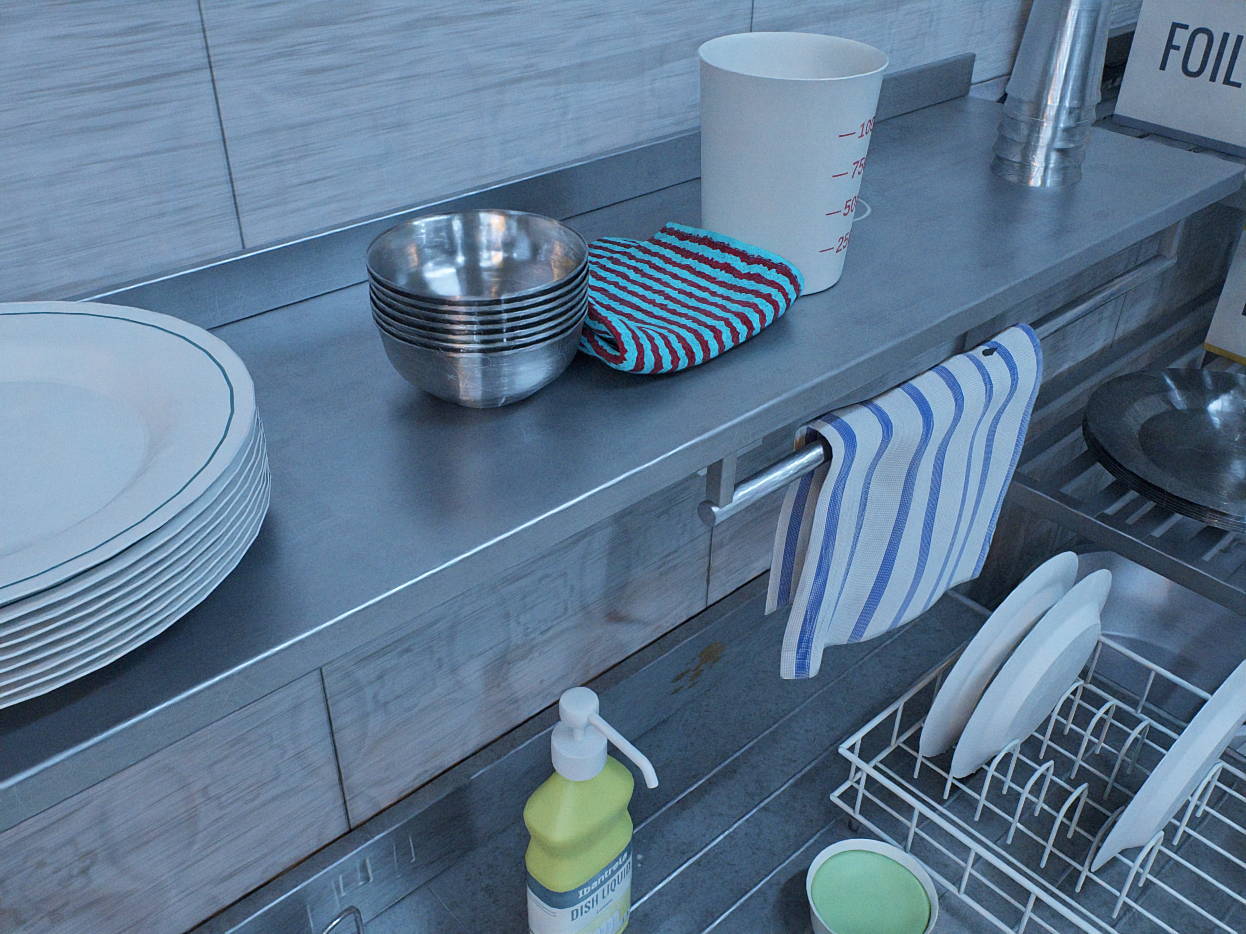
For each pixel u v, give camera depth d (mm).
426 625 940
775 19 914
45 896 790
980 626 1362
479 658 1007
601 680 1134
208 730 827
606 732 824
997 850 1072
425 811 1001
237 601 467
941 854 1086
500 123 772
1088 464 1409
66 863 790
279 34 640
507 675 1046
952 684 1029
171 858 856
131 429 491
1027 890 1054
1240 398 1479
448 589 497
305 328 675
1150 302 1773
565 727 874
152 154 621
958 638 1343
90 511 440
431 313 542
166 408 487
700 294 686
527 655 1054
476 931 1009
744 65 731
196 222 655
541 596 1030
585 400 610
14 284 601
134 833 821
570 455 564
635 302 675
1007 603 1017
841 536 749
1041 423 1679
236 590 473
